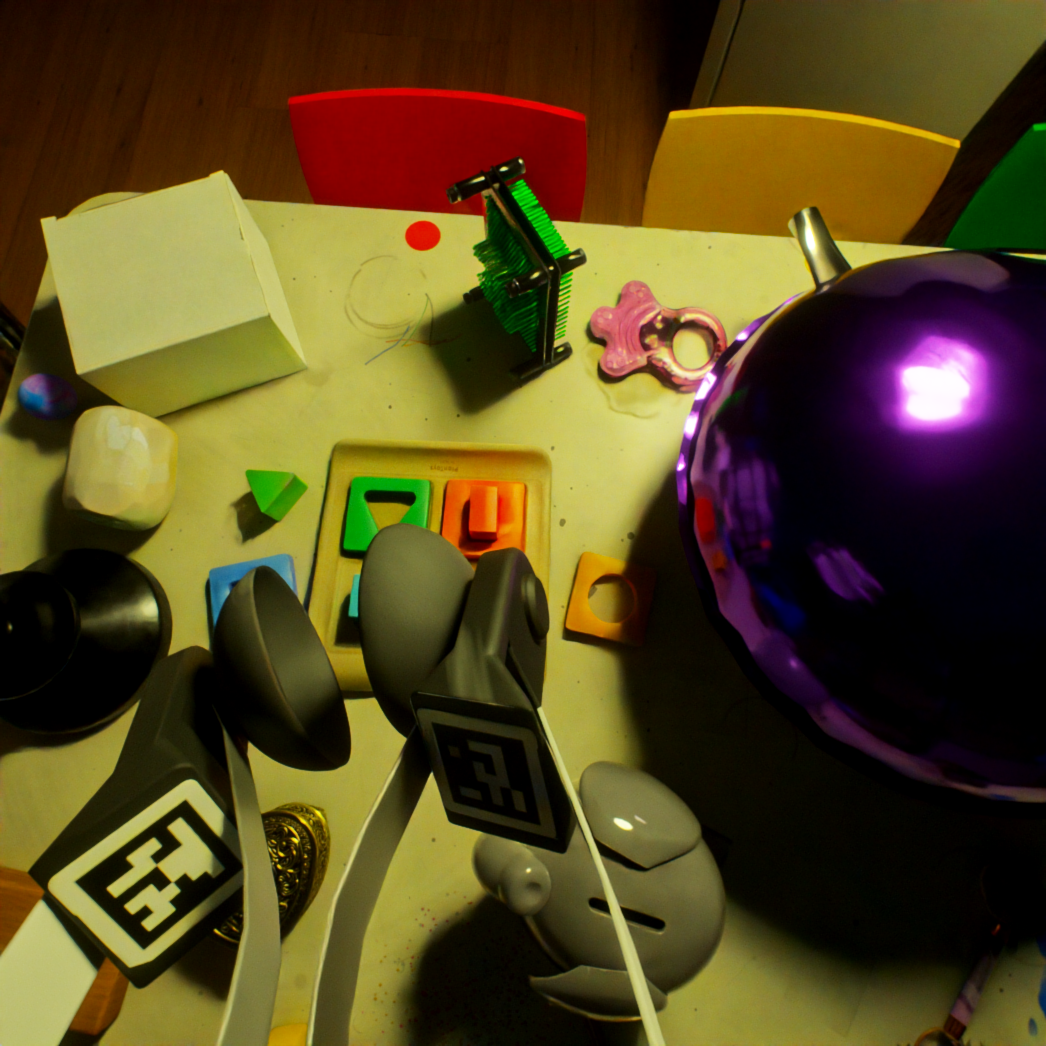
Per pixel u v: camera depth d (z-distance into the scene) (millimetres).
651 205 666
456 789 84
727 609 344
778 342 349
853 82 771
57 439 478
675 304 524
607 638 442
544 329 443
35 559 454
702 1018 392
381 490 455
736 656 346
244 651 94
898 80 718
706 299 526
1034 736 274
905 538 280
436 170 648
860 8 721
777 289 531
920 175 616
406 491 455
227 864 84
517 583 102
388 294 519
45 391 452
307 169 633
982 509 274
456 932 401
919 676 281
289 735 94
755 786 429
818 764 433
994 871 408
